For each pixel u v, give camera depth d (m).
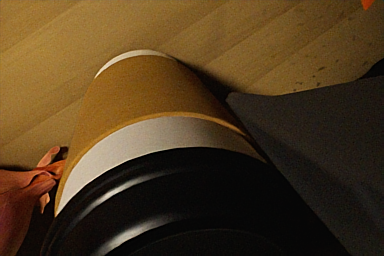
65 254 0.094
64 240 0.097
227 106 0.202
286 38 0.190
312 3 0.185
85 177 0.104
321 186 0.062
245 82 0.198
